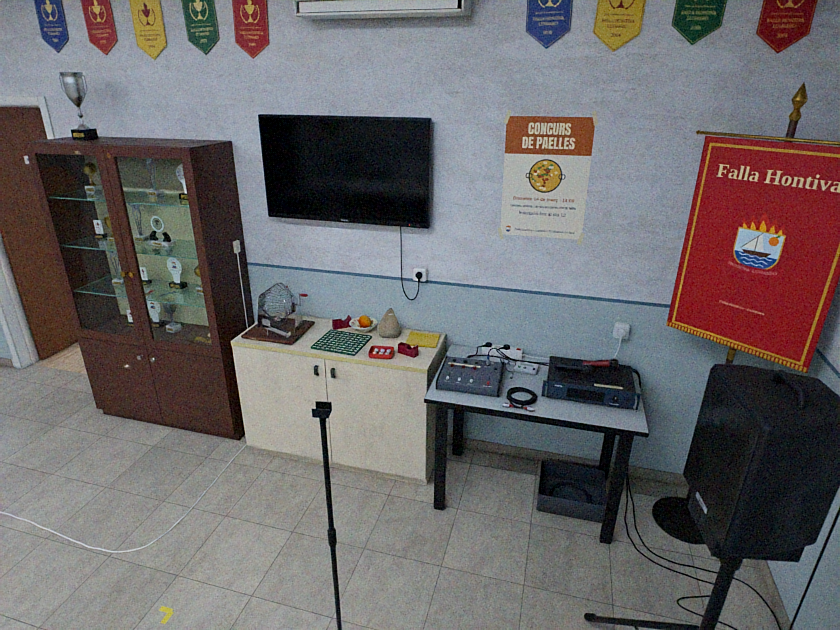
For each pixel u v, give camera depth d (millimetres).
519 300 2960
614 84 2432
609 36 2358
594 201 2653
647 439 3081
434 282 3055
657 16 2288
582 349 2973
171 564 2586
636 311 2810
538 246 2816
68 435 3520
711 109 2368
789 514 1247
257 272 3351
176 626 2289
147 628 2278
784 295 2203
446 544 2718
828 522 2052
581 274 2812
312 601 2410
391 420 2951
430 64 2609
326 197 2937
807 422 1164
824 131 2286
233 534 2765
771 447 1165
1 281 4078
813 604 2083
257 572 2551
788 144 2058
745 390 1286
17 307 4214
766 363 2734
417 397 2845
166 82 3016
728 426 1303
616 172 2574
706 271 2425
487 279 2963
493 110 2614
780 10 2161
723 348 2763
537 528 2819
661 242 2644
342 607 2384
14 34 3156
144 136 3190
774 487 1206
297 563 2602
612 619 2116
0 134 3902
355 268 3156
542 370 2877
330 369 2927
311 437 3159
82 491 3040
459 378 2669
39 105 3290
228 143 3017
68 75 2896
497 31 2475
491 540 2743
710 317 2465
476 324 3087
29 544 2684
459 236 2910
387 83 2698
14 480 3115
